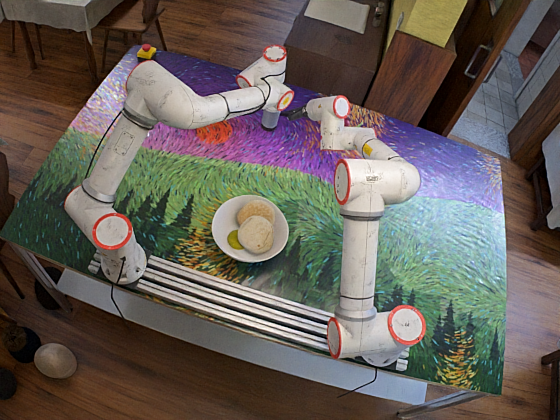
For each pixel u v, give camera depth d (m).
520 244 2.752
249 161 1.634
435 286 1.478
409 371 1.297
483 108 3.498
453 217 1.659
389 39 2.149
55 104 2.738
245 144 1.676
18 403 1.718
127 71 1.803
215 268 1.383
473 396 1.391
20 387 1.763
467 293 1.483
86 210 1.144
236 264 1.403
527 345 2.340
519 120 3.184
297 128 1.766
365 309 1.083
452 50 1.720
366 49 2.104
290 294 1.378
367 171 1.015
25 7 2.291
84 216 1.141
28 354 1.783
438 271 1.513
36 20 2.361
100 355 1.948
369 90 2.238
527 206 2.962
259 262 1.420
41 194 1.410
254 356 1.863
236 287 1.330
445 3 1.536
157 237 1.406
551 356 2.204
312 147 1.724
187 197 1.506
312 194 1.601
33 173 2.417
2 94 2.722
